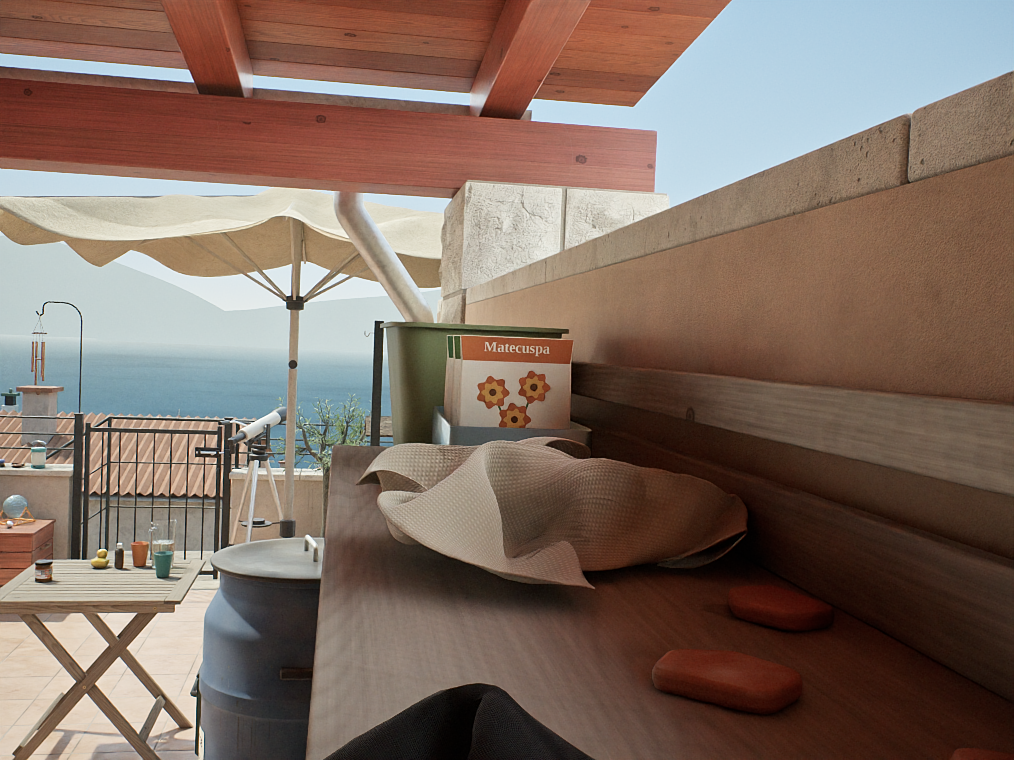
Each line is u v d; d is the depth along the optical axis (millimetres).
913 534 394
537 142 2255
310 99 2425
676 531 501
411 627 393
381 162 2200
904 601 396
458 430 637
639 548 493
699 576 504
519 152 2249
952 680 356
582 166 2274
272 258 4790
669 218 798
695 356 728
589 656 365
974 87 416
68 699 3787
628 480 501
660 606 441
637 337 872
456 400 734
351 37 2164
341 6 2008
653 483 503
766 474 601
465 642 376
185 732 4329
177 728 4370
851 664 369
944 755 287
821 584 463
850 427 426
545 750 222
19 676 4944
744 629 410
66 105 2090
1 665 5094
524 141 2250
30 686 4812
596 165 2280
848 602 439
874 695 336
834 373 523
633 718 305
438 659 355
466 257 2101
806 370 555
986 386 401
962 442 350
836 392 439
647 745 285
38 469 6529
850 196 514
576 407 1087
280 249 4691
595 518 492
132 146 2114
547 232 2119
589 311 1045
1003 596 338
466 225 2098
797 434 475
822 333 538
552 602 440
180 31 1853
